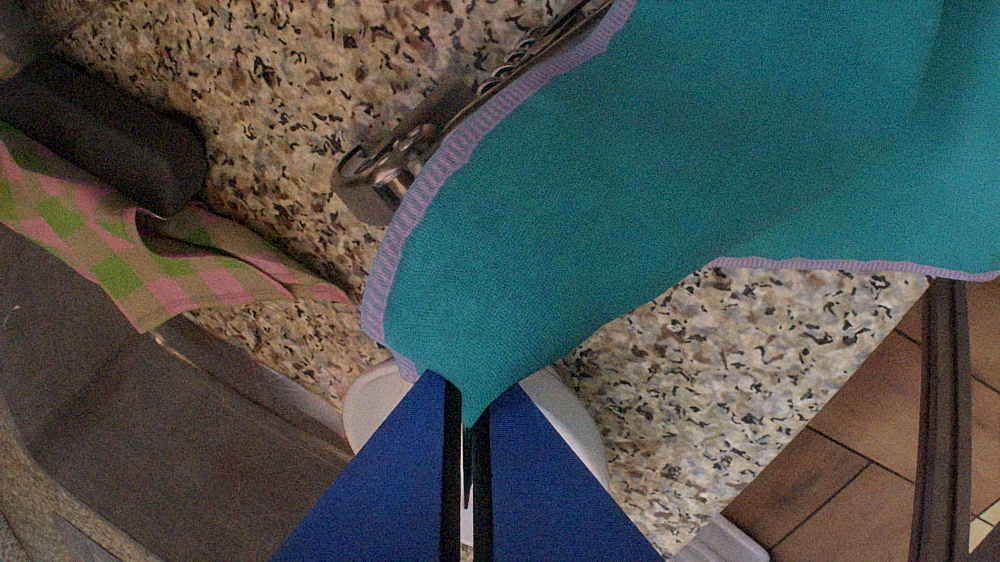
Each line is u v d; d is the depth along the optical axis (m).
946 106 0.177
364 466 0.089
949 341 0.709
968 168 0.180
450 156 0.111
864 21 0.130
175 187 0.300
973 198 0.185
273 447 0.831
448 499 0.088
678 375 0.294
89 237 0.371
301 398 0.407
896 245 0.221
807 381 0.271
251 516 0.776
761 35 0.143
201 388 0.850
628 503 0.355
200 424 0.823
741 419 0.295
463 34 0.241
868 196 0.217
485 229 0.104
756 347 0.271
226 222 0.331
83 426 0.777
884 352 1.323
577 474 0.089
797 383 0.273
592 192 0.108
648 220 0.107
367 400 0.313
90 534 0.811
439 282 0.103
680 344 0.285
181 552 0.730
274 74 0.281
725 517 1.777
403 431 0.095
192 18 0.279
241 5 0.267
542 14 0.227
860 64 0.133
